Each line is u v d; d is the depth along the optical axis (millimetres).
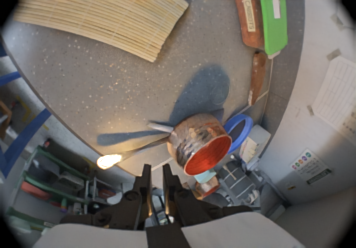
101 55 117
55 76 94
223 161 539
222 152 254
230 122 329
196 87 218
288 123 351
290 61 216
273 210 502
